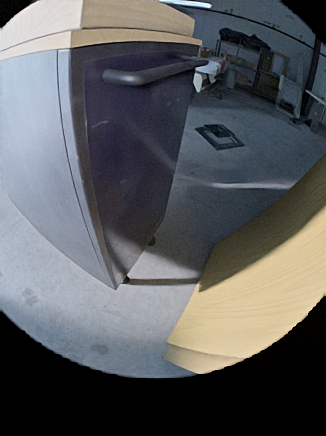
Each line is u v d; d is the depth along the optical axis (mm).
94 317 690
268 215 723
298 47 3197
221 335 406
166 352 563
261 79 4338
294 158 2073
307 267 323
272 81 4197
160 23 278
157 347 596
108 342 588
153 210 718
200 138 2066
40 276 791
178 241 1113
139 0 192
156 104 384
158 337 645
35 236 978
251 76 4567
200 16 4107
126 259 644
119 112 278
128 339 620
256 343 260
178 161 1709
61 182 303
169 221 1222
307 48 3028
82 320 660
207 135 2107
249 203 1402
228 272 714
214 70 2188
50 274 820
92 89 205
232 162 1797
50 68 171
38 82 193
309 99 3893
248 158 1892
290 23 2848
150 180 544
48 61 166
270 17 3090
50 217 487
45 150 273
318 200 437
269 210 740
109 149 295
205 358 368
